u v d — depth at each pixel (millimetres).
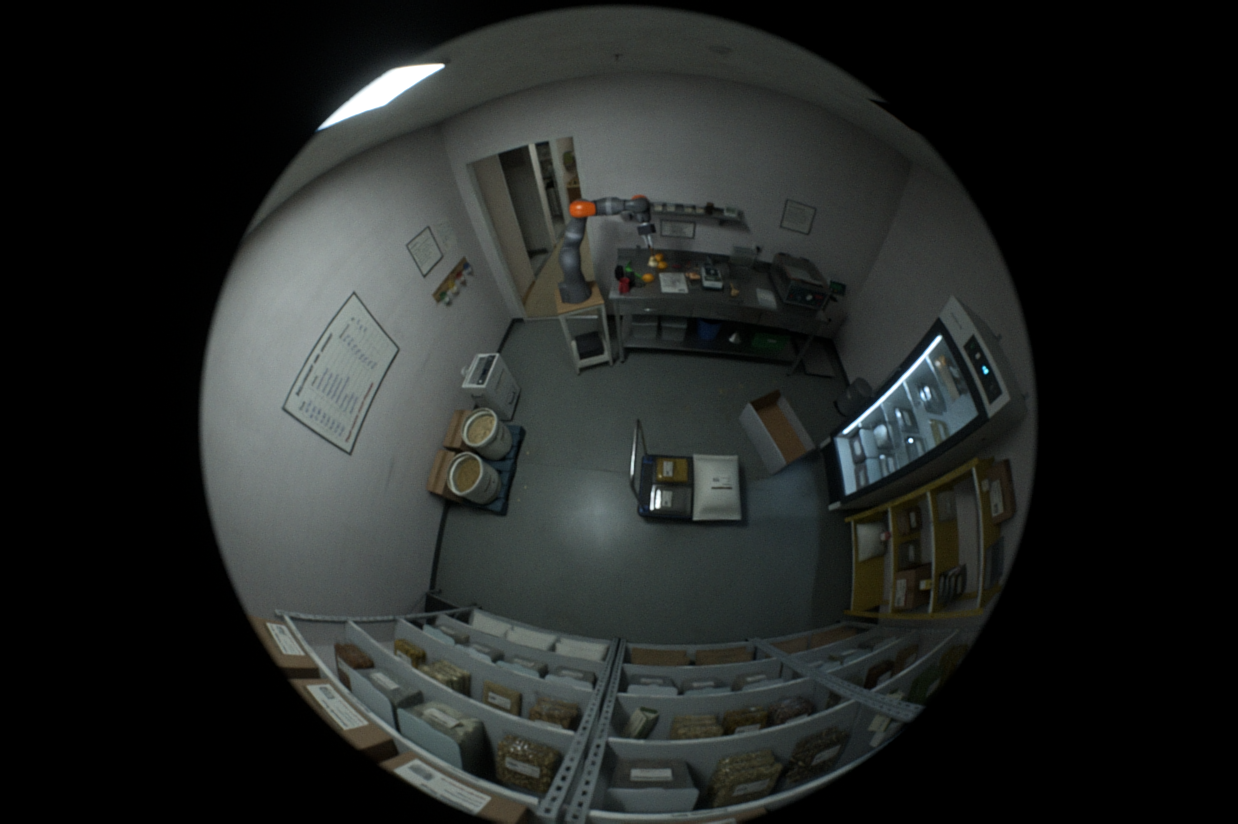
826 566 1695
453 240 1816
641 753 400
